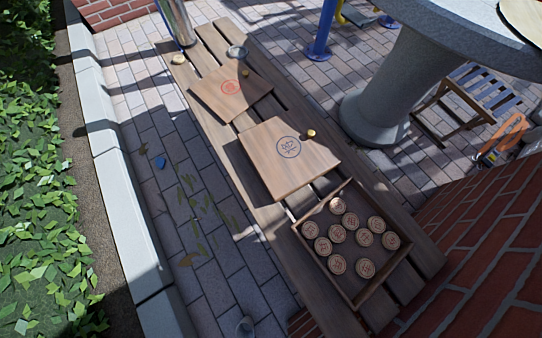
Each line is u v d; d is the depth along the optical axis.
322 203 0.416
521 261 0.292
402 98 0.750
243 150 0.504
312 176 0.432
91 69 1.089
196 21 1.451
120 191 0.783
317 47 1.231
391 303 0.366
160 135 1.013
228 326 0.678
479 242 0.403
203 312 0.695
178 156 0.962
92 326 0.546
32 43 0.978
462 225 0.506
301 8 1.542
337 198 0.436
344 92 1.154
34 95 0.829
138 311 0.612
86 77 1.061
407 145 1.005
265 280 0.743
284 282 0.741
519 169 0.540
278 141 0.469
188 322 0.656
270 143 0.466
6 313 0.387
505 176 0.565
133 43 1.339
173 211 0.849
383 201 0.452
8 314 0.391
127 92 1.140
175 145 0.988
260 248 0.791
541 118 1.051
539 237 0.304
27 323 0.403
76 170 0.835
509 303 0.249
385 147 0.992
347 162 0.493
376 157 0.973
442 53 0.541
